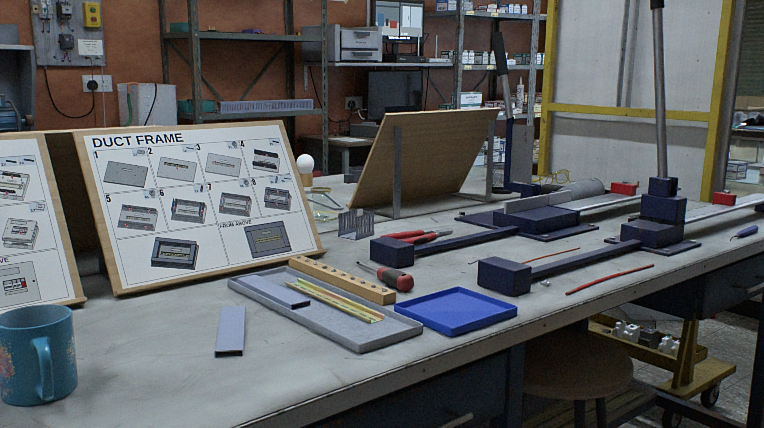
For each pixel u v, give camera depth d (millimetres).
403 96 4901
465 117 2012
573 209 1813
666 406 2275
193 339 1065
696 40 2312
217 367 969
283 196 1509
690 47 2329
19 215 1192
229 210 1422
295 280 1336
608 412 2137
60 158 1341
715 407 2592
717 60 2211
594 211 2003
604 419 1582
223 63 4130
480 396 1181
